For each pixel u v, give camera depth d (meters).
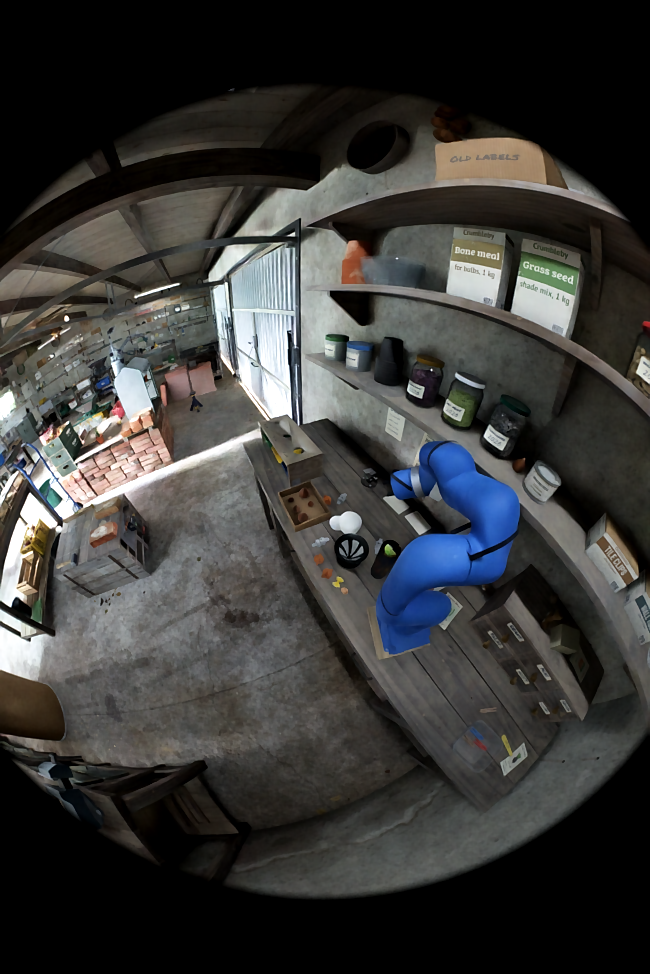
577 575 0.248
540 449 0.441
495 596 0.617
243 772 0.607
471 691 0.449
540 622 0.400
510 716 0.343
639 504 0.180
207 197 0.692
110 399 4.267
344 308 0.746
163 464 2.309
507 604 0.459
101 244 0.630
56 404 3.343
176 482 2.179
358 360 0.751
